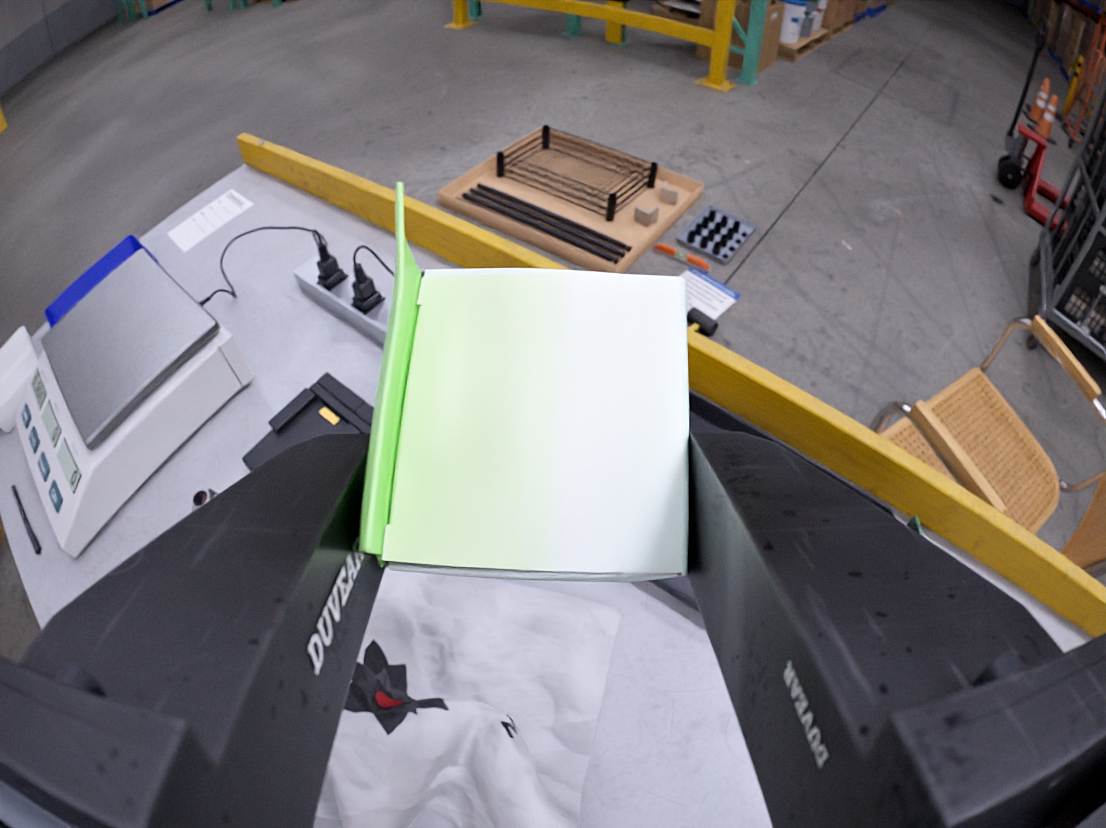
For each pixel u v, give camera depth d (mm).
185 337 555
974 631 53
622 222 2274
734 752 421
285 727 54
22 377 666
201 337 560
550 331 112
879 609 59
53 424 524
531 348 111
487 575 101
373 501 73
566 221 2243
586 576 100
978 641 52
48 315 714
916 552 70
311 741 60
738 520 80
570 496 103
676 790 404
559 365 110
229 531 72
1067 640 437
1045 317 1790
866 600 61
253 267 785
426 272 119
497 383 109
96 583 57
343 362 671
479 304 115
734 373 584
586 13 3313
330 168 823
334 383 606
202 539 70
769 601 67
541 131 2660
